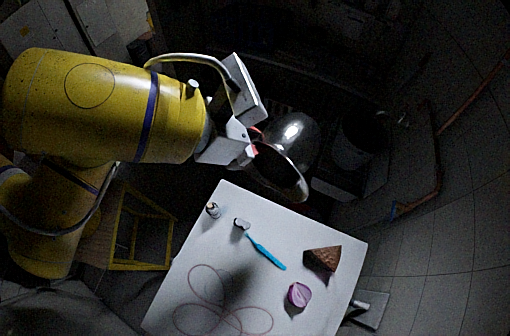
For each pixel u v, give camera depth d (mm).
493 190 223
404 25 904
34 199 140
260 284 534
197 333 458
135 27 2187
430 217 432
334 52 1307
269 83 1982
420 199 481
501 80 208
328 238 594
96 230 714
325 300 506
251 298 514
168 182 1755
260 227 612
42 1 735
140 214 1479
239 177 1785
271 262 563
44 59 82
